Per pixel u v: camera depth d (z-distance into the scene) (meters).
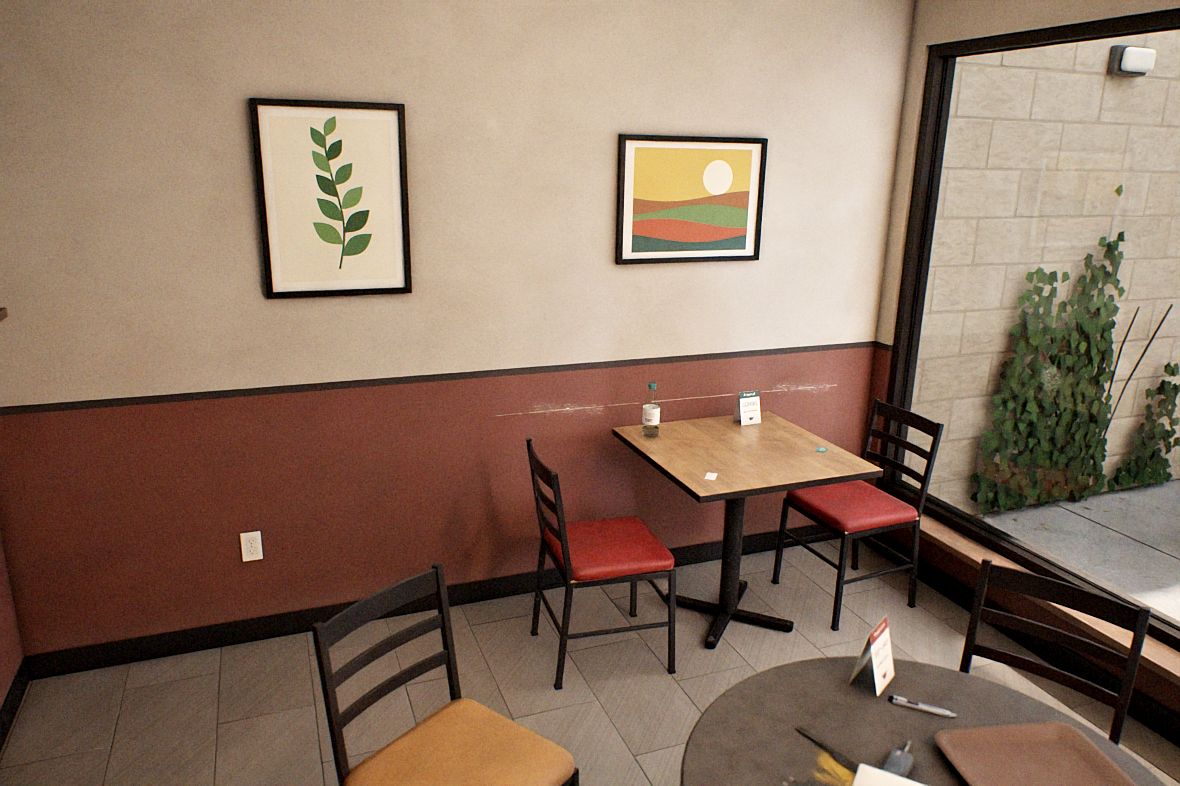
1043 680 3.090
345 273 2.991
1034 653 3.249
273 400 3.028
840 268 3.783
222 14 2.658
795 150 3.540
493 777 1.906
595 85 3.154
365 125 2.886
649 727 2.796
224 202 2.801
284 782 2.522
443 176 3.039
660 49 3.210
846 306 3.851
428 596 3.457
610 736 2.748
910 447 3.520
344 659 3.134
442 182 3.043
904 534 3.891
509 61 3.017
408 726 2.779
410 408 3.222
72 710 2.823
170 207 2.746
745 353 3.716
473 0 2.919
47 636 2.957
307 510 3.180
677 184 3.370
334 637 1.900
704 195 3.426
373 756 1.979
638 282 3.434
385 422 3.201
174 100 2.671
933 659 3.208
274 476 3.101
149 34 2.601
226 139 2.754
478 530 3.465
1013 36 3.142
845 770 1.554
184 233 2.781
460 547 3.456
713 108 3.353
